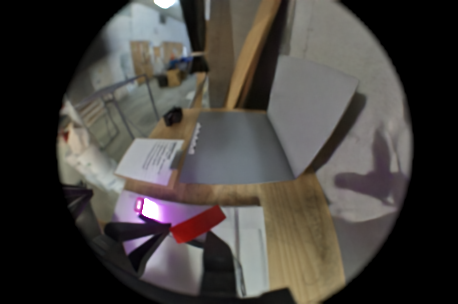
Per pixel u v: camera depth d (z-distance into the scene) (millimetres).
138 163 356
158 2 2162
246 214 261
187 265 154
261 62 1091
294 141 382
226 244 64
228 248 57
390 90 86
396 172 85
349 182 226
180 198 300
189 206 262
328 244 197
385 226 75
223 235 219
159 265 137
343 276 102
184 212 248
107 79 2431
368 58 114
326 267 145
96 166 591
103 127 1829
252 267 164
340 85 163
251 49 635
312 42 309
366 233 117
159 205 247
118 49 2184
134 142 432
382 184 117
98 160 610
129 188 284
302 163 331
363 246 107
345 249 156
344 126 257
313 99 265
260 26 524
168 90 3380
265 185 355
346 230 185
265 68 983
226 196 322
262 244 205
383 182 116
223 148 448
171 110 522
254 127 559
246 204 308
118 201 218
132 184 297
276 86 502
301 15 292
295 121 371
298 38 393
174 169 356
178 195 306
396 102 78
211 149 440
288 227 256
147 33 3381
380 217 97
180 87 3560
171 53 6782
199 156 412
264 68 1012
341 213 228
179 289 105
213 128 531
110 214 707
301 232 241
